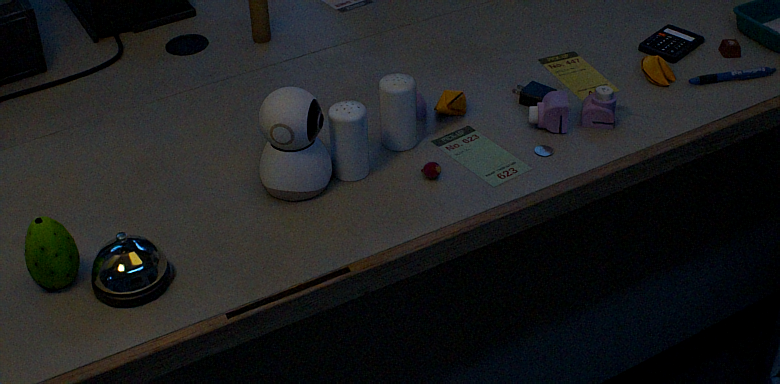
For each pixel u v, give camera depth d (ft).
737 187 6.422
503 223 3.893
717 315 7.124
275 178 3.905
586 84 4.596
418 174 4.086
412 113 4.134
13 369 3.286
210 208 3.950
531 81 4.494
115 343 3.377
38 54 4.778
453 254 3.840
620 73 4.670
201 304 3.521
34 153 4.293
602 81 4.613
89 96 4.649
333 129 3.938
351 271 3.635
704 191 6.250
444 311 5.566
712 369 7.272
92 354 3.338
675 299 6.716
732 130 4.350
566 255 5.859
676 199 6.137
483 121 4.377
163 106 4.554
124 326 3.441
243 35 5.059
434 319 5.558
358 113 3.910
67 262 3.522
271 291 3.565
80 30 5.181
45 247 3.465
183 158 4.224
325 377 5.358
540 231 5.630
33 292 3.588
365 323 5.298
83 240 3.815
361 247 3.740
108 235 3.835
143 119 4.474
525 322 5.989
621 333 6.585
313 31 5.066
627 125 4.326
